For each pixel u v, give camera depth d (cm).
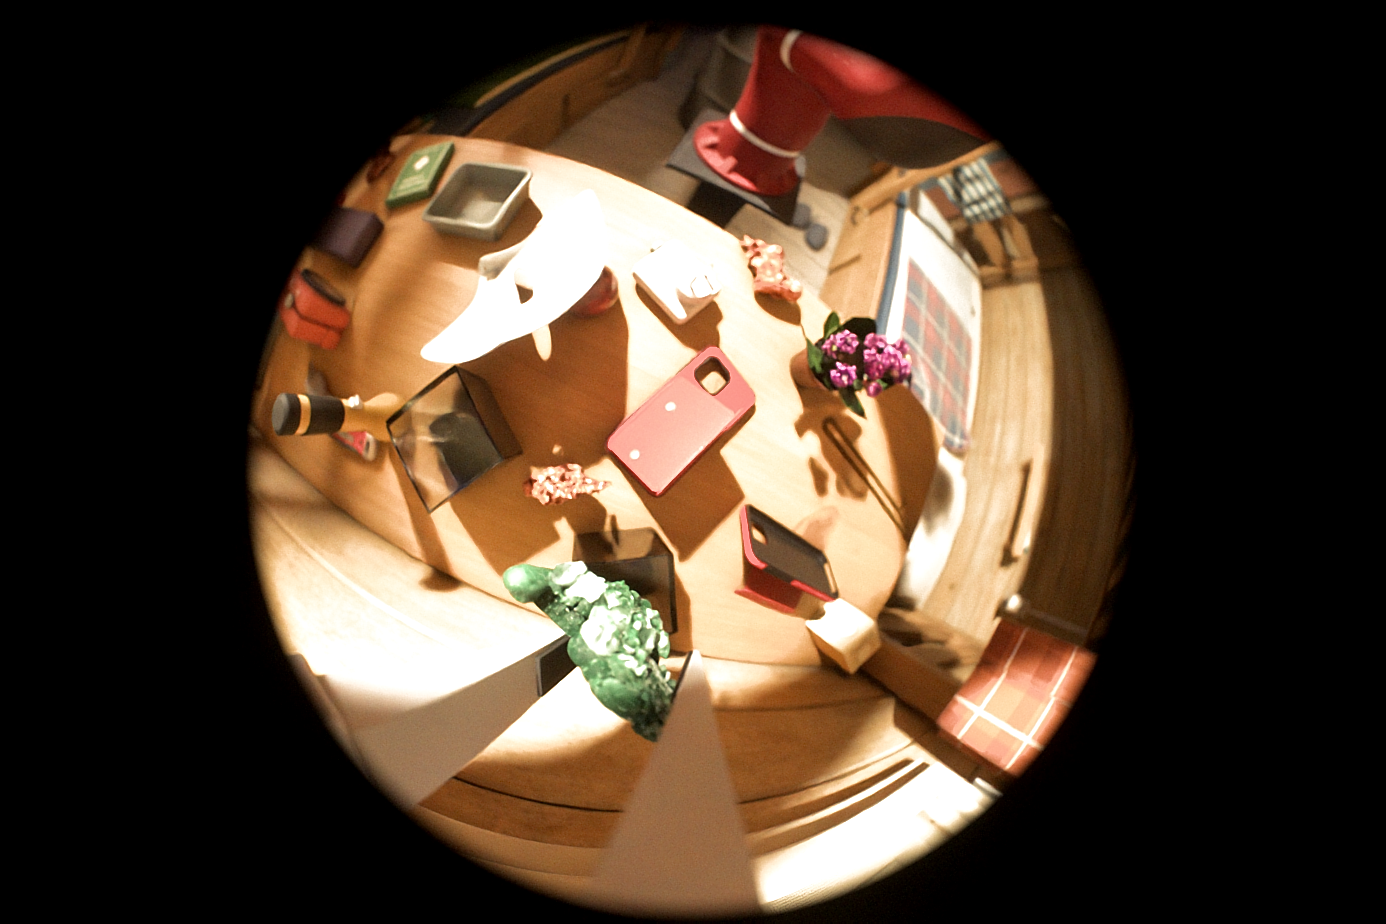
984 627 79.1
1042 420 79.3
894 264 86.0
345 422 13.4
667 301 27.0
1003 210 65.1
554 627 28.8
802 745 23.0
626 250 27.3
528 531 27.7
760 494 35.2
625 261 27.5
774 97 21.4
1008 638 18.1
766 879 5.4
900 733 26.8
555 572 10.0
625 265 27.6
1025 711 11.1
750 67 46.6
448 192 17.3
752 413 33.8
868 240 95.9
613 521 30.3
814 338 35.4
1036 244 73.0
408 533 23.4
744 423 33.6
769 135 28.7
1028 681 13.3
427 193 17.3
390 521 22.5
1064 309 63.6
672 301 27.0
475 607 24.3
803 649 41.2
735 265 31.2
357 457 20.4
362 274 17.1
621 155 87.3
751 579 34.7
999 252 90.9
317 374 15.9
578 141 79.9
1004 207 62.7
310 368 15.4
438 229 19.1
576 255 22.0
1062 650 11.2
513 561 27.5
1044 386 79.5
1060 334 68.5
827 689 37.0
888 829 8.0
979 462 108.8
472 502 25.6
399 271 19.2
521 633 24.9
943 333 94.2
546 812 9.0
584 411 28.3
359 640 11.1
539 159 22.0
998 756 9.9
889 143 13.9
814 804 14.6
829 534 39.5
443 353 19.2
